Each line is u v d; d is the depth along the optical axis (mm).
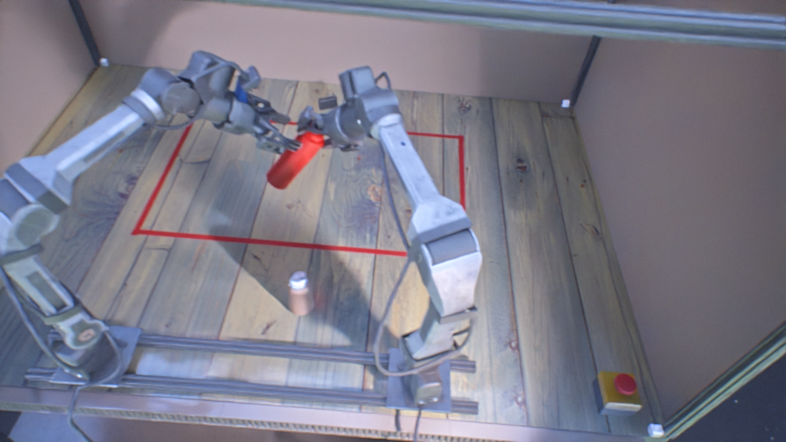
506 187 1501
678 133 1116
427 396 1009
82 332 949
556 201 1475
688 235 1047
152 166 1468
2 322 1130
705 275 982
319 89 1757
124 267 1240
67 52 1616
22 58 1430
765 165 853
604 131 1503
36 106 1498
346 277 1260
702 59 1054
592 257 1349
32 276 829
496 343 1168
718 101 990
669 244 1112
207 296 1202
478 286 1266
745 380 858
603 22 433
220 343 1106
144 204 1373
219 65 880
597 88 1584
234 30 1660
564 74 1707
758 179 866
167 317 1160
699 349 982
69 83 1637
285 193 1431
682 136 1099
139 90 834
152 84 845
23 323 1132
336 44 1674
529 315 1221
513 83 1742
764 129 863
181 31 1674
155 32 1682
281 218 1371
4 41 1363
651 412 1086
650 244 1191
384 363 1110
